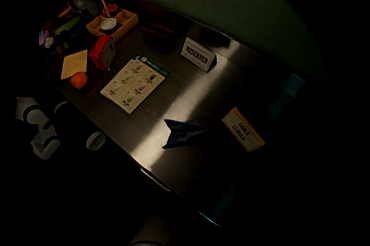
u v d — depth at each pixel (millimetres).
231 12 413
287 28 346
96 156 1312
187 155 428
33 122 808
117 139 448
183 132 444
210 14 463
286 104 481
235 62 541
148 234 703
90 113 481
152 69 535
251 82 513
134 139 447
